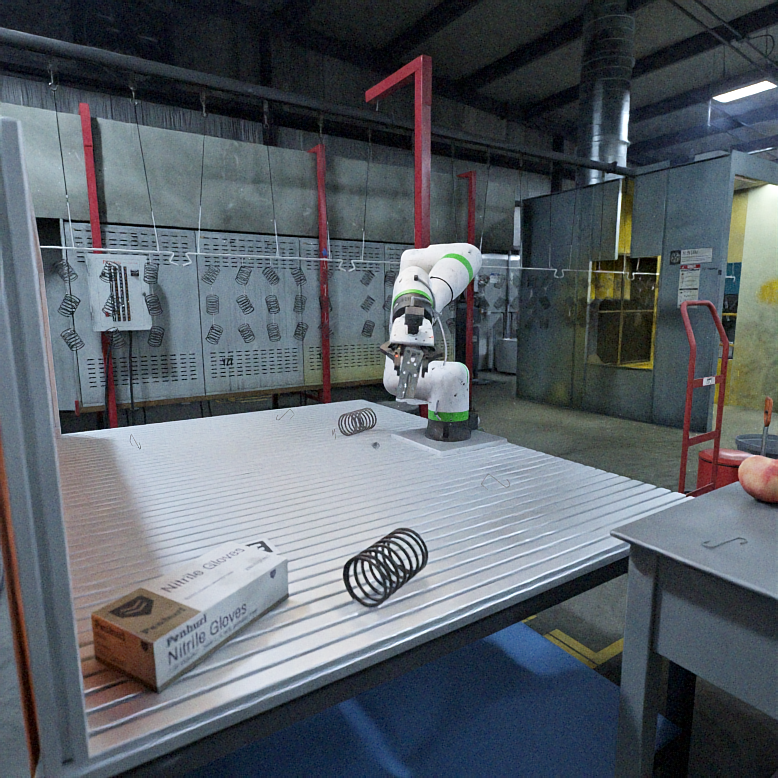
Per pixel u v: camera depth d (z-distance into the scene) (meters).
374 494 1.288
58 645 0.518
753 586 0.664
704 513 0.891
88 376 4.054
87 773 0.540
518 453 1.631
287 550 0.997
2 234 0.453
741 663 0.711
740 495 0.973
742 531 0.820
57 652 0.519
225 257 4.495
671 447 4.616
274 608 0.806
